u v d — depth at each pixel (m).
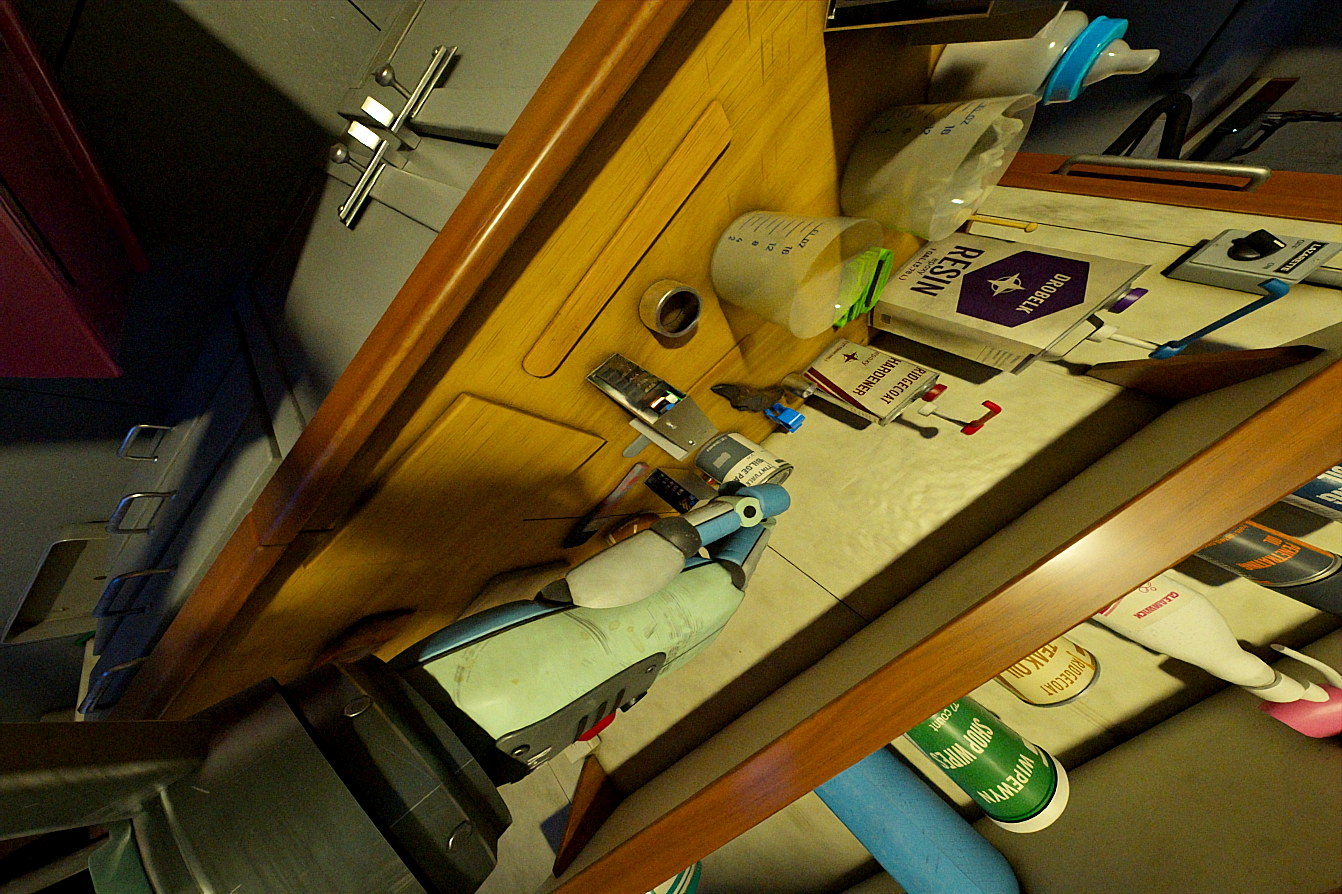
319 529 0.251
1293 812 0.296
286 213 0.579
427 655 0.071
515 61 0.306
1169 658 0.432
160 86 0.504
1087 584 0.330
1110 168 0.588
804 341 0.493
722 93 0.198
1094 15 0.957
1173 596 0.357
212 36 0.500
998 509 0.533
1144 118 0.648
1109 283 0.397
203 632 0.240
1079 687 0.357
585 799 0.670
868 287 0.462
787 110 0.228
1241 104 1.229
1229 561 0.352
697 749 0.641
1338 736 0.315
